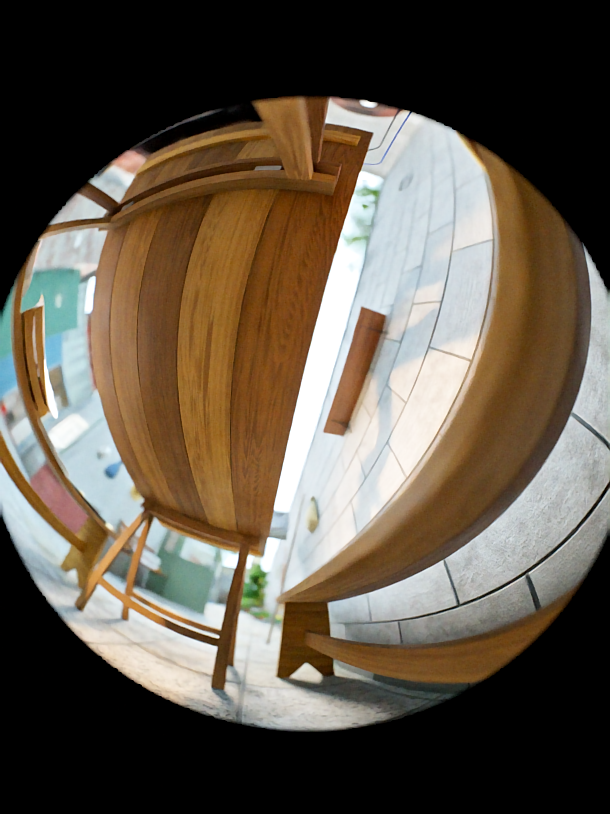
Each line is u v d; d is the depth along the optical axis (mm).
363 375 1110
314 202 183
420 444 509
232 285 269
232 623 278
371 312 923
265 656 341
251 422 408
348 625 417
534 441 75
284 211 194
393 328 820
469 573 176
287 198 176
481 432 68
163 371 344
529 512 119
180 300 272
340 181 147
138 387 360
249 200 172
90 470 1321
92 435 1801
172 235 188
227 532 683
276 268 257
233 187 137
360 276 1666
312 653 272
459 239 281
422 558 176
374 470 766
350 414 1241
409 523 106
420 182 310
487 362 65
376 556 141
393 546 129
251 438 430
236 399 381
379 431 810
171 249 207
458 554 232
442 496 92
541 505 99
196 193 126
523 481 106
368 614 372
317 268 258
